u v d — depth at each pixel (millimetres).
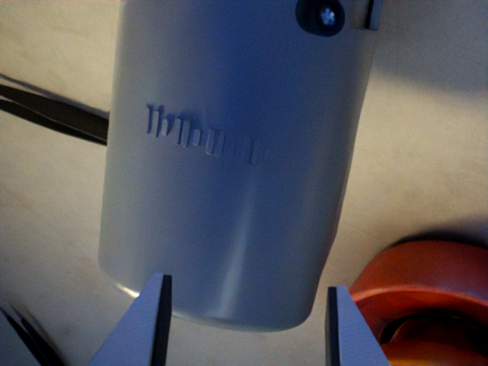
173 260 285
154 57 282
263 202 283
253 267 287
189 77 277
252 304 289
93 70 488
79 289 656
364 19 303
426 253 494
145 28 284
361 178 490
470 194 476
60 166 557
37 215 603
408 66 426
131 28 289
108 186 301
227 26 274
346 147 301
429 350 476
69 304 676
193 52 276
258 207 283
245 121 278
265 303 291
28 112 519
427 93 435
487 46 406
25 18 474
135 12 288
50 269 647
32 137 544
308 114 283
